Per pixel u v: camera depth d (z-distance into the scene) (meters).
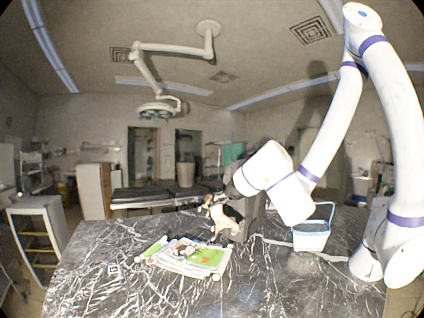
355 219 0.632
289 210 0.319
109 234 0.613
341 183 2.794
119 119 3.279
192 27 1.406
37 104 1.745
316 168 0.379
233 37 1.616
